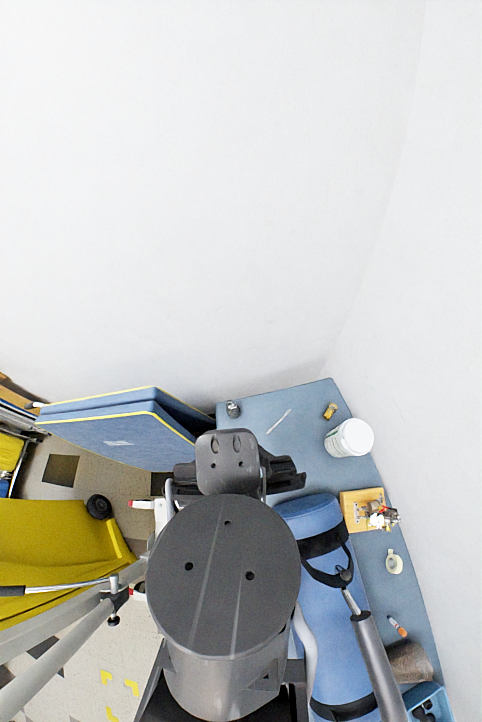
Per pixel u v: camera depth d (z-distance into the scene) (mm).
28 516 270
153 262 297
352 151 160
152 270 311
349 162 177
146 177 169
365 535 289
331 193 231
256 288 406
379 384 445
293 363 743
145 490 829
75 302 303
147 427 380
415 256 233
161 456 602
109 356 483
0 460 559
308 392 653
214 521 52
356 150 157
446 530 158
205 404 938
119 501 763
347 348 596
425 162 115
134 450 519
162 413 374
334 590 150
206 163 174
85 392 625
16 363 365
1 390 365
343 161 177
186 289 370
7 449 653
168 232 257
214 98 93
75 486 790
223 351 586
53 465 878
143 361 543
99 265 262
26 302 241
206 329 488
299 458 490
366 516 290
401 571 184
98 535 495
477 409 155
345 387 655
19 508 258
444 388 228
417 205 178
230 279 373
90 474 870
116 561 425
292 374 830
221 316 460
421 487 263
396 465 367
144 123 102
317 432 540
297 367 781
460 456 177
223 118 120
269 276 384
